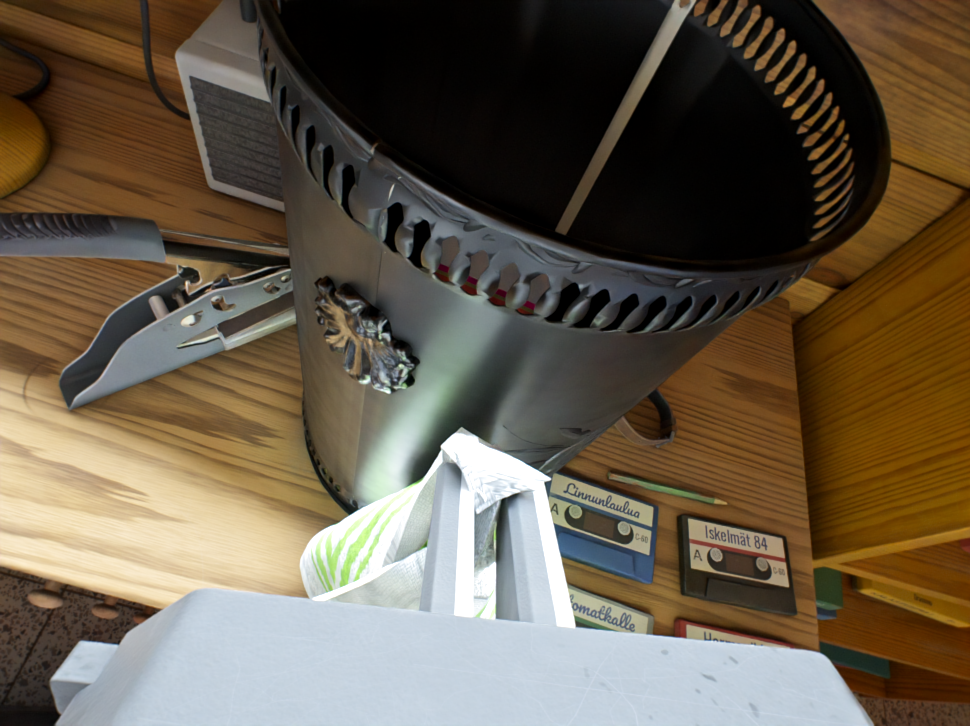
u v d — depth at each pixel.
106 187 0.499
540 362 0.169
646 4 0.254
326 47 0.228
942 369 0.463
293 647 0.070
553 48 0.285
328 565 0.288
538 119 0.321
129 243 0.314
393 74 0.276
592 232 0.360
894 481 0.476
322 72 0.234
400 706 0.065
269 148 0.458
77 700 0.071
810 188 0.208
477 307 0.151
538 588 0.100
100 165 0.509
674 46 0.259
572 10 0.267
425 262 0.140
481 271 0.334
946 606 0.921
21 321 0.426
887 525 0.469
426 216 0.130
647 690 0.071
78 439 0.397
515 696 0.068
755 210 0.240
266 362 0.458
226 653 0.067
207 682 0.064
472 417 0.211
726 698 0.072
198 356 0.437
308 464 0.428
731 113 0.252
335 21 0.224
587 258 0.122
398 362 0.188
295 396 0.450
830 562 0.529
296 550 0.397
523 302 0.140
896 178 0.498
